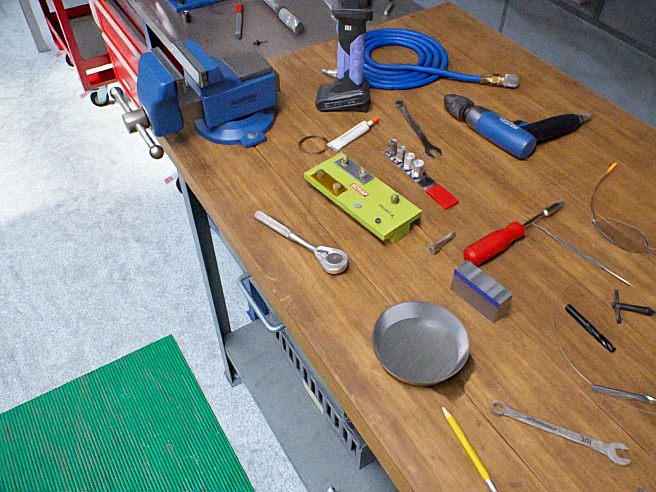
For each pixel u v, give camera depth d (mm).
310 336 757
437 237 868
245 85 974
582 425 678
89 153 2414
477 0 1284
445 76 1125
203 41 1328
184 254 2057
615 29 1040
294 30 1334
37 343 1824
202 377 1743
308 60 1183
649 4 972
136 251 2067
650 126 1037
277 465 1572
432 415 686
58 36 2541
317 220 894
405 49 1208
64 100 2653
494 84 1111
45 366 1771
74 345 1818
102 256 2052
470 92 1108
